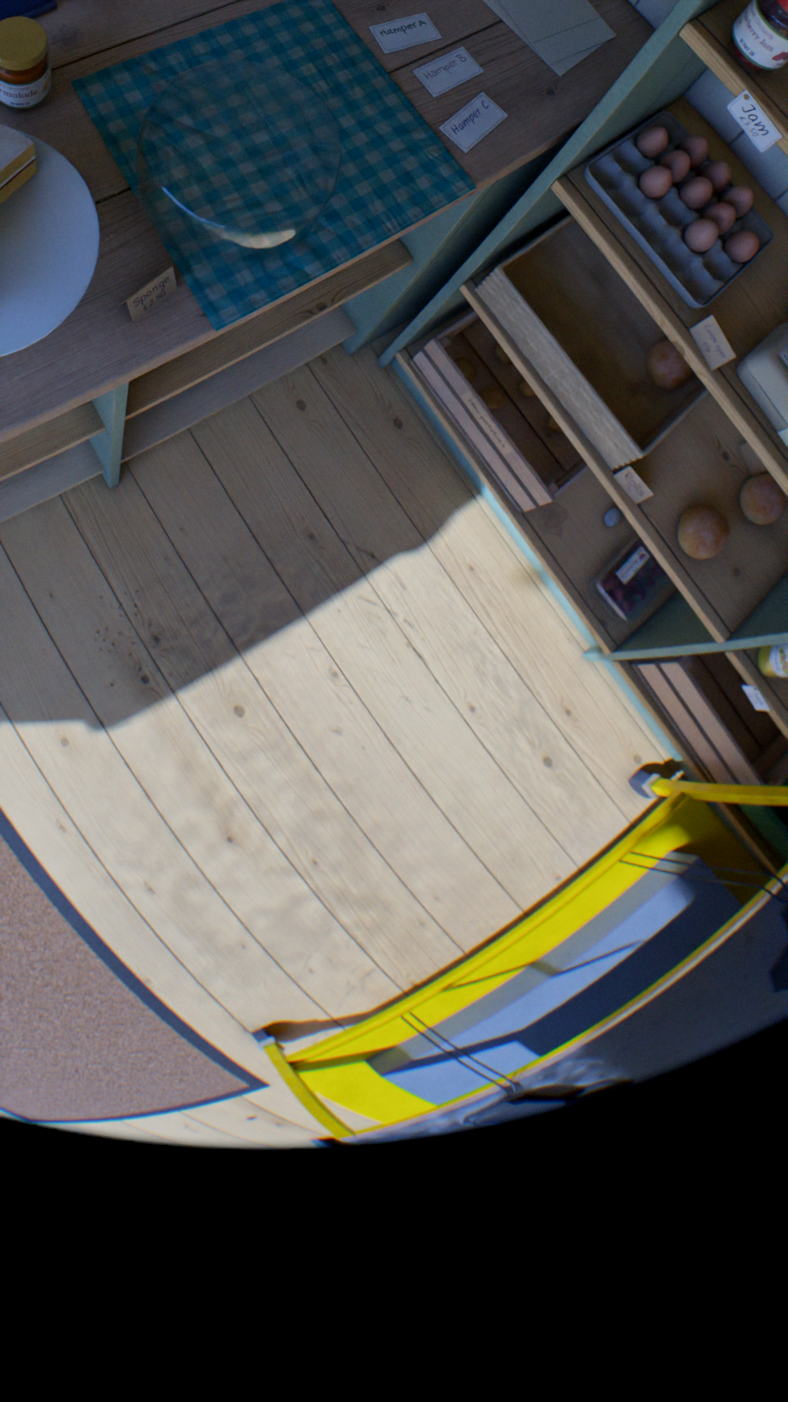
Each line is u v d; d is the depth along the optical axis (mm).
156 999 904
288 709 1334
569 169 1136
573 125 1143
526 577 1547
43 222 843
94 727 1261
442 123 1108
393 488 1637
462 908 1090
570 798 1252
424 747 1310
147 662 1354
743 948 571
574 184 1131
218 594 1456
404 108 1110
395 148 1070
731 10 895
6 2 1092
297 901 1087
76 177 881
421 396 1734
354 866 1144
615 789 1264
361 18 1196
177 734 1277
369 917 1073
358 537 1564
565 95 1173
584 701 1387
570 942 885
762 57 815
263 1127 605
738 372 978
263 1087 740
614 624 1387
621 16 1292
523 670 1423
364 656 1415
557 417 1290
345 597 1485
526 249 1354
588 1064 438
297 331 1702
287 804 1215
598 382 1323
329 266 957
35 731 1236
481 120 1119
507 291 1326
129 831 1143
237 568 1493
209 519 1545
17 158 818
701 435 1288
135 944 988
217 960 985
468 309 1777
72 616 1385
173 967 963
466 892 1115
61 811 1147
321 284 1380
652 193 1104
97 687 1309
